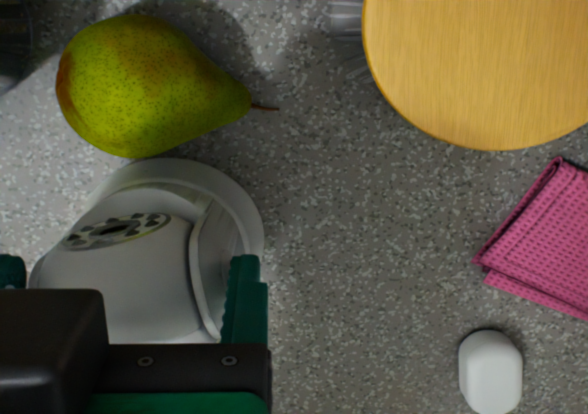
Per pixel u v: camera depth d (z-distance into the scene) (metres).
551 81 0.220
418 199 0.371
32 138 0.341
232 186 0.318
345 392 0.419
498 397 0.394
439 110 0.221
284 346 0.402
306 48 0.334
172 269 0.225
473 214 0.377
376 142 0.356
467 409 0.432
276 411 0.420
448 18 0.209
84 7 0.318
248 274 0.223
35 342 0.124
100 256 0.222
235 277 0.221
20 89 0.331
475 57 0.215
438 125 0.223
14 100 0.333
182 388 0.142
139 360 0.152
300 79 0.340
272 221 0.369
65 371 0.119
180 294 0.224
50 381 0.116
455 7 0.208
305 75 0.339
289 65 0.337
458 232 0.381
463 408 0.431
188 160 0.317
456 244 0.384
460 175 0.368
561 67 0.218
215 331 0.237
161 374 0.147
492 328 0.409
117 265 0.220
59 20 0.320
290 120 0.348
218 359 0.153
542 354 0.419
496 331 0.401
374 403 0.424
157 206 0.282
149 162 0.315
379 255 0.383
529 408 0.436
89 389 0.135
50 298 0.141
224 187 0.312
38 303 0.138
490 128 0.225
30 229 0.360
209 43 0.330
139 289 0.218
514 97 0.221
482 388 0.390
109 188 0.305
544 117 0.225
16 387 0.116
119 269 0.219
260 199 0.364
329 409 0.423
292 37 0.332
